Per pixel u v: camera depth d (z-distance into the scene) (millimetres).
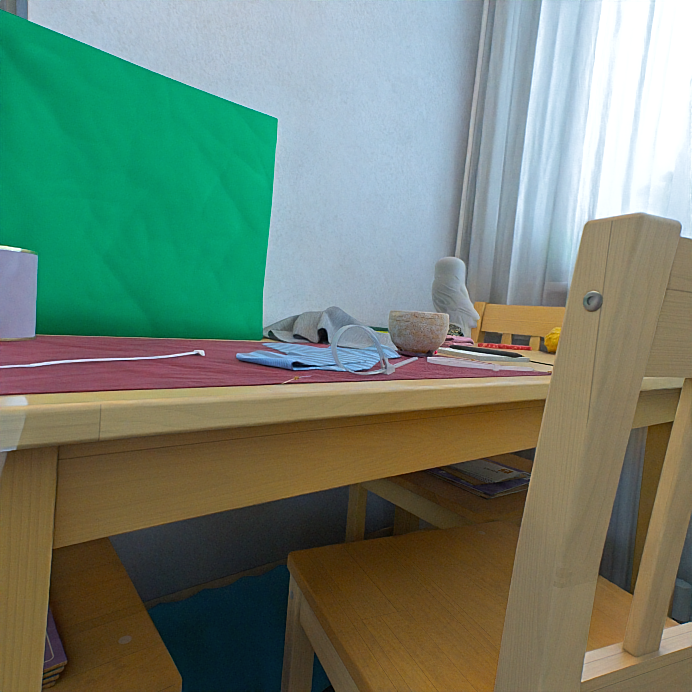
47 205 579
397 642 519
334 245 1266
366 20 1256
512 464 1206
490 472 1061
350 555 690
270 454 363
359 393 366
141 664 464
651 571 333
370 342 846
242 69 1066
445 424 487
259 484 360
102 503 294
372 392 374
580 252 269
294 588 659
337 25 1204
